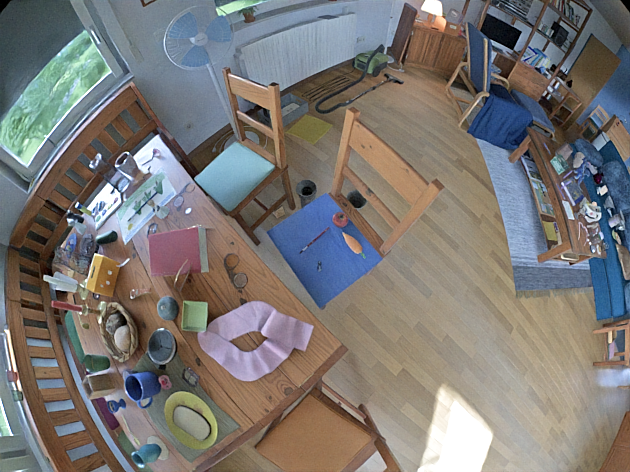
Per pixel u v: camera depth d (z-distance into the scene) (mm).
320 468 629
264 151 1132
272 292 602
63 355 686
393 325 1252
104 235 636
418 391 1112
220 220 679
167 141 1229
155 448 408
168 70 1009
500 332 1181
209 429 458
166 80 1056
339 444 670
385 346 1215
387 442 1014
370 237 954
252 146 1150
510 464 794
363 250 935
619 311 723
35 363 479
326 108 1862
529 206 1486
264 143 1733
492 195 1527
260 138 1756
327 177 1594
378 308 1289
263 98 766
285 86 1754
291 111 1710
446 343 1195
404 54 2065
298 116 1813
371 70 1964
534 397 971
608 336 834
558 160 1052
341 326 1264
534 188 1409
